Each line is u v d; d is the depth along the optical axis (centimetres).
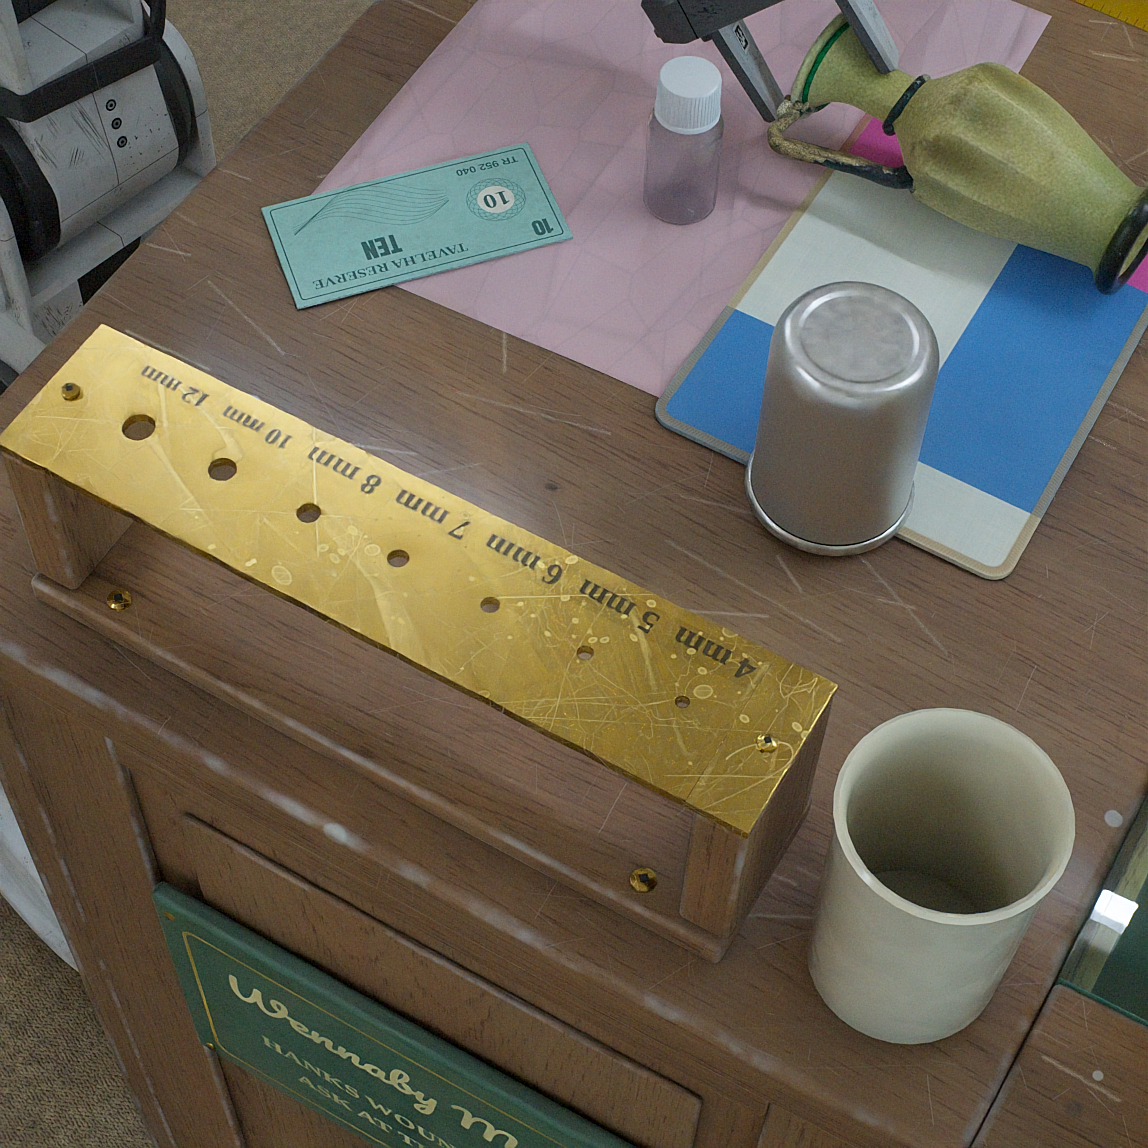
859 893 74.7
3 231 144.0
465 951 95.6
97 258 153.1
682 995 83.8
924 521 96.0
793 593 94.1
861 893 74.6
